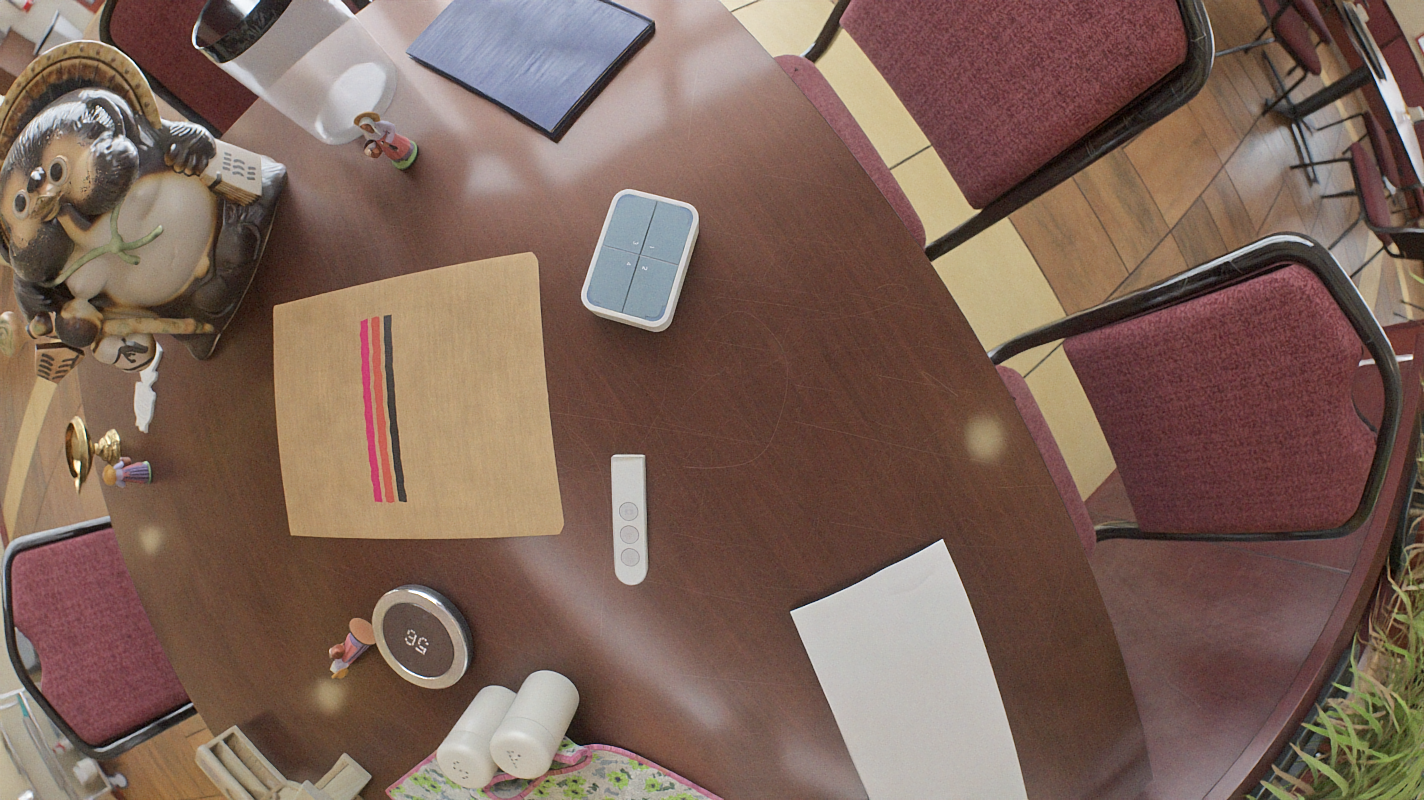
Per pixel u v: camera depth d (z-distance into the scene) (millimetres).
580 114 357
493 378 338
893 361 340
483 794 288
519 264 344
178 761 928
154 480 329
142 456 331
